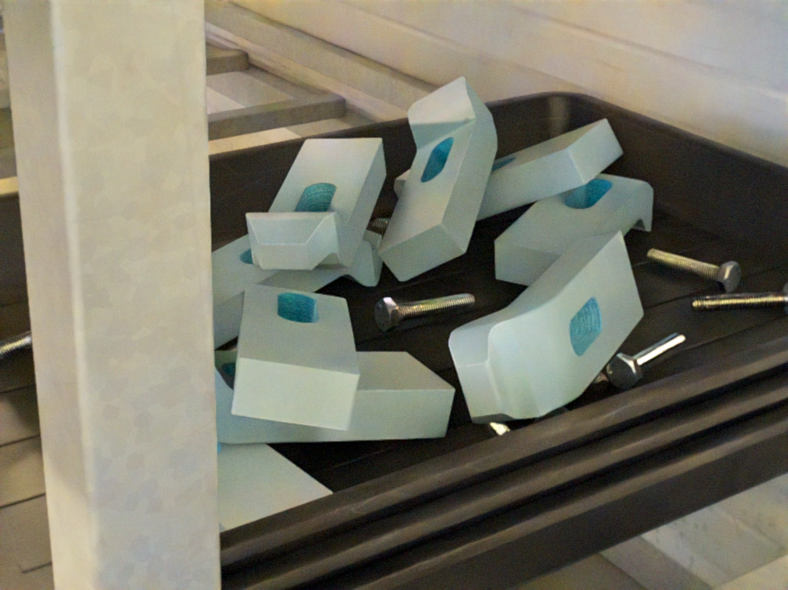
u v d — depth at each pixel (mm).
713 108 1003
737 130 987
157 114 331
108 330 346
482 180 836
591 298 669
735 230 880
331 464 618
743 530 1068
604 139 824
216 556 394
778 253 850
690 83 1018
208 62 1463
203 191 347
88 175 327
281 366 539
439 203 796
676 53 1024
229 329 726
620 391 687
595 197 863
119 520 369
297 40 1388
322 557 503
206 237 352
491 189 849
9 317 762
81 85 318
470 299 767
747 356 613
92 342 344
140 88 326
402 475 519
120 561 375
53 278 347
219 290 728
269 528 486
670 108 1041
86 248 334
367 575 526
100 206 332
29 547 560
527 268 780
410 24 1323
